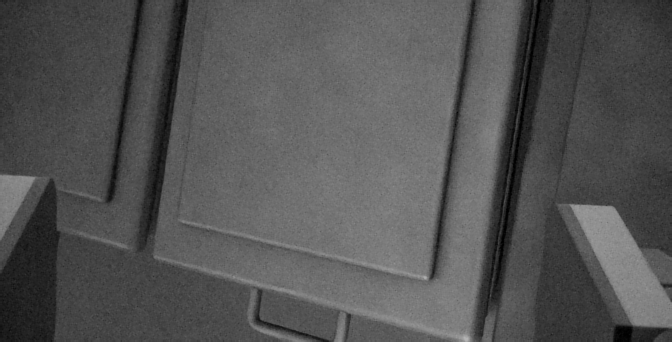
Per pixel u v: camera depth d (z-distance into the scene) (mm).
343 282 1205
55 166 1484
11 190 159
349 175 1196
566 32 1069
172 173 1370
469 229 1117
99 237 1441
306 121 1236
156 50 1401
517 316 1079
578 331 150
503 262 1148
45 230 162
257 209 1270
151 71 1403
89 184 1441
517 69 1109
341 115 1208
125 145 1423
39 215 157
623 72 1020
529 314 1072
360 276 1192
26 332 153
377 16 1188
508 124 1110
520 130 1142
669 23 998
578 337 150
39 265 159
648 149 1001
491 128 1110
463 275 1118
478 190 1114
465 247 1118
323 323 2088
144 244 1416
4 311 140
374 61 1186
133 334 2386
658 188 993
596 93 1034
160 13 1401
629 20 1020
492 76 1113
